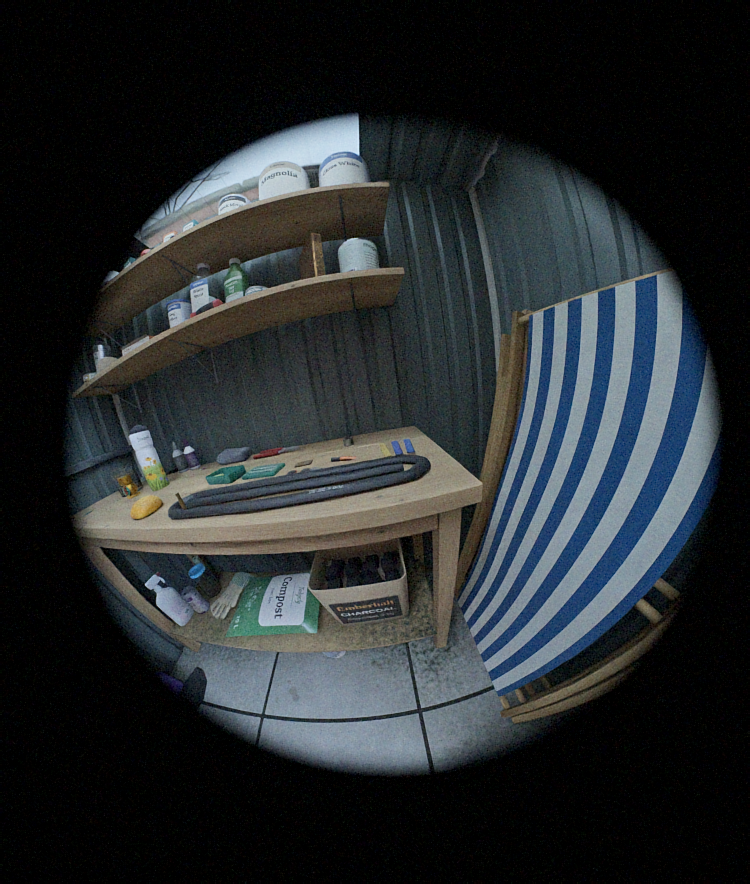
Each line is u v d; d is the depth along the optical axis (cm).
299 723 29.1
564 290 31.2
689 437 10.8
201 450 59.3
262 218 27.4
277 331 52.2
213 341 43.5
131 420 47.9
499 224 39.6
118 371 29.4
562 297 32.8
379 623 53.5
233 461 51.8
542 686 31.4
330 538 28.5
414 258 50.5
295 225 33.3
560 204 20.7
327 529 24.2
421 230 46.2
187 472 50.3
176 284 34.5
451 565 34.9
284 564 80.9
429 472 31.4
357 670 48.9
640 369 16.7
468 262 51.6
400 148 26.8
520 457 45.1
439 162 31.4
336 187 25.0
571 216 20.6
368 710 35.2
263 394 57.7
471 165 31.7
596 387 24.8
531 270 37.7
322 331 53.9
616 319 18.6
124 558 36.3
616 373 20.7
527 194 25.9
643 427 17.1
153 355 33.4
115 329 33.3
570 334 28.2
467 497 25.8
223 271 41.4
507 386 49.2
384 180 37.6
